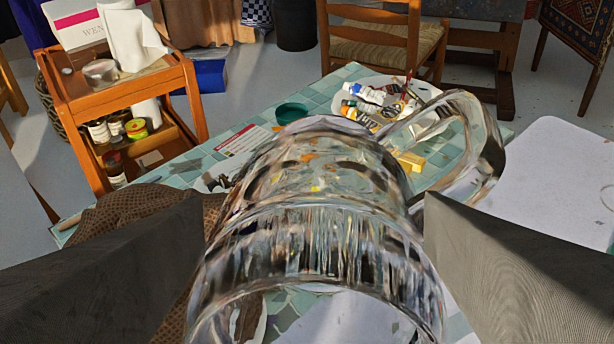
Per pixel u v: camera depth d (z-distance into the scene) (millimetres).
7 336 51
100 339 73
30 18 2336
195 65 2367
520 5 1896
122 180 1622
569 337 56
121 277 82
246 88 2392
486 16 1954
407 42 1535
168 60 1545
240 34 2698
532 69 2388
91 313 70
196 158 863
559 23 2043
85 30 1501
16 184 1326
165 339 568
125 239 89
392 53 1659
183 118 2215
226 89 2395
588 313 53
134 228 98
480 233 91
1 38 2307
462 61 2432
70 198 1829
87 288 70
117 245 85
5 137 2062
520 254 74
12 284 63
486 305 87
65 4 1522
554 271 64
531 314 67
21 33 2430
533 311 67
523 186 706
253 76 2482
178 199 743
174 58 1510
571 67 2411
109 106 1410
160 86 1471
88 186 1878
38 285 63
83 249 82
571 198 681
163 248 105
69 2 1534
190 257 127
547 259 68
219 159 857
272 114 959
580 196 683
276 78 2453
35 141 2141
